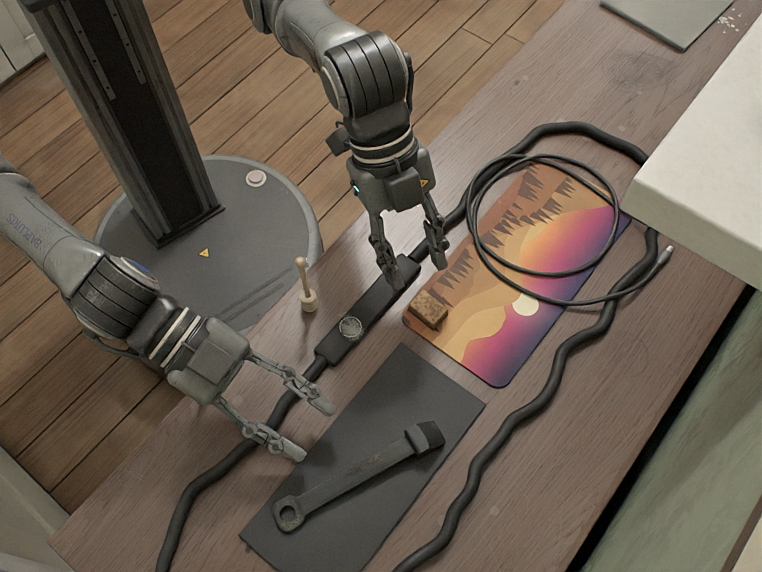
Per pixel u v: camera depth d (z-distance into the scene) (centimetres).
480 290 86.9
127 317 67.7
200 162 147.7
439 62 218.6
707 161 51.5
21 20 207.7
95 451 163.5
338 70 62.9
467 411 79.8
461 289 87.0
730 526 39.9
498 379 81.5
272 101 212.2
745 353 69.2
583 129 97.7
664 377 81.7
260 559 73.1
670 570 45.1
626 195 52.8
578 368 82.4
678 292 86.8
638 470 83.3
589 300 84.8
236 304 151.5
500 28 225.1
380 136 67.1
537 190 93.7
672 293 86.7
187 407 80.8
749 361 64.9
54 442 164.6
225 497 76.0
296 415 80.2
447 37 223.6
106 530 74.6
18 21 207.1
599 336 84.2
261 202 163.9
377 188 70.2
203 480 75.6
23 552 101.0
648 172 51.1
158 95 127.7
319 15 73.6
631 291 85.3
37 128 208.5
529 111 100.5
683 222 50.9
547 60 105.0
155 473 77.3
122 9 110.5
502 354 83.0
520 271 87.7
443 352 83.5
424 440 75.8
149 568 72.8
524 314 85.3
